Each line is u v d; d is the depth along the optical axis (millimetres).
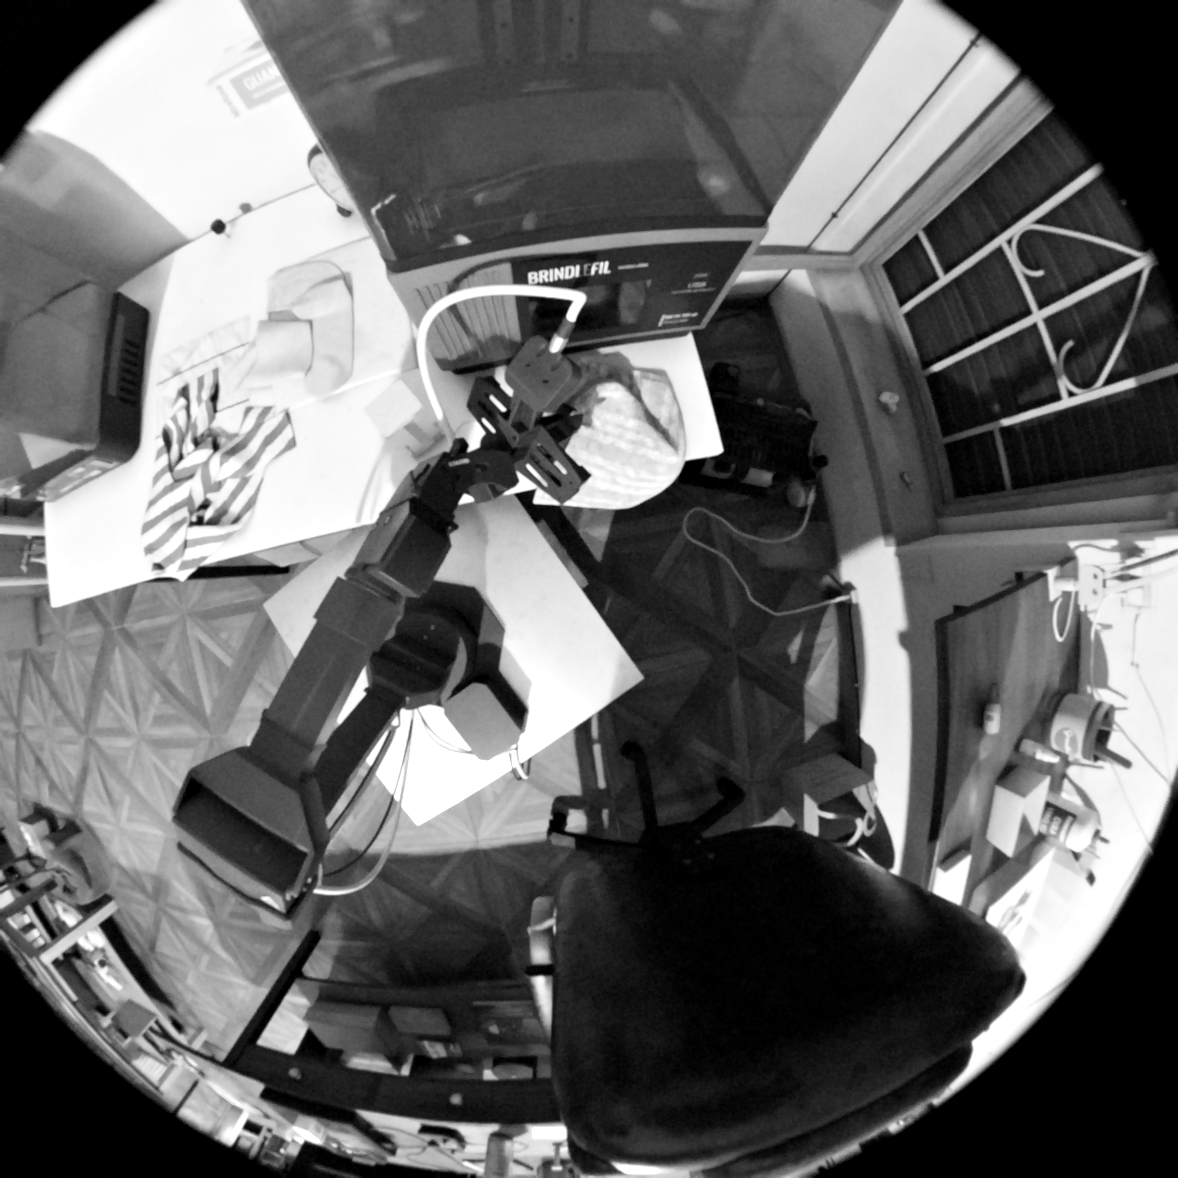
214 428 482
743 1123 118
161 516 459
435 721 617
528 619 620
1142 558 255
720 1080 167
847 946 276
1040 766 389
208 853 174
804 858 508
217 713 1187
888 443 886
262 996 1149
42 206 243
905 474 875
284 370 468
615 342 462
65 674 1188
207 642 1193
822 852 512
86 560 478
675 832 744
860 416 910
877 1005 181
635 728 1186
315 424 482
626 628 1193
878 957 239
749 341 1215
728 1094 150
